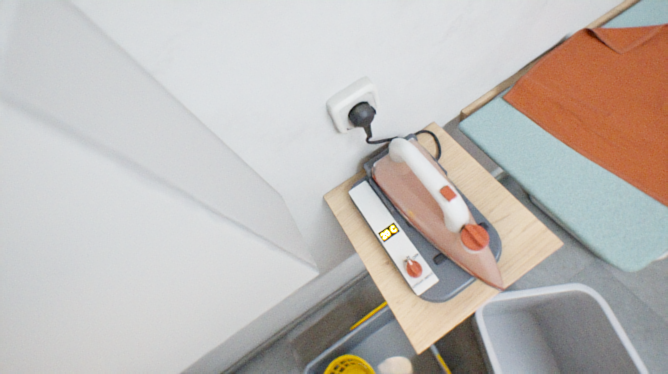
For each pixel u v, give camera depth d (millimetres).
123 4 265
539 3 602
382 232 568
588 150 587
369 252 587
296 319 1282
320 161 583
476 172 617
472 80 674
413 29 470
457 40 546
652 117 592
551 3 625
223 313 398
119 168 176
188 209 228
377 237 570
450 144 664
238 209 316
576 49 711
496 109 681
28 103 143
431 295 498
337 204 655
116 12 266
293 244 441
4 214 160
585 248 1226
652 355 1038
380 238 564
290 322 1282
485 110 686
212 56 337
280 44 370
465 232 443
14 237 171
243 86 383
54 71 173
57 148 150
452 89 655
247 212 337
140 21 280
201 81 350
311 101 463
